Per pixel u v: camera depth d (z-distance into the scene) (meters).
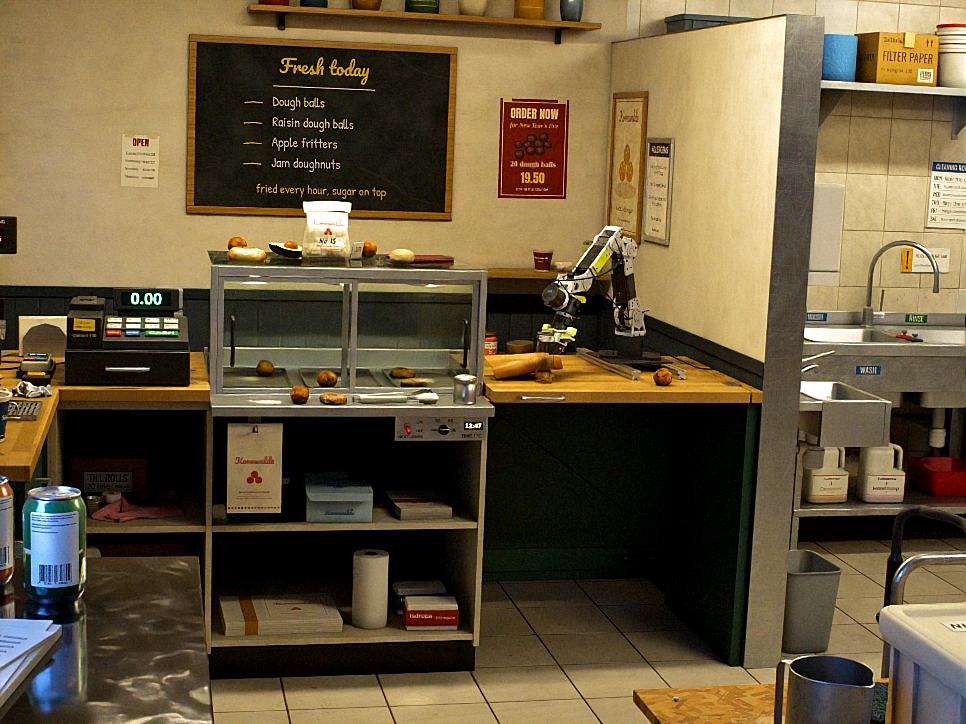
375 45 6.310
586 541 5.527
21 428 3.817
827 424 4.961
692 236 5.527
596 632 5.305
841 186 4.832
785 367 4.864
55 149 6.124
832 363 6.269
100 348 4.470
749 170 4.996
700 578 5.288
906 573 2.915
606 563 5.547
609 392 4.745
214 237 6.307
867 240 6.914
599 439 5.479
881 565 6.294
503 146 6.501
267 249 6.360
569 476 5.469
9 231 4.890
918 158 6.907
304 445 5.264
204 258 6.312
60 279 6.203
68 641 1.494
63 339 4.955
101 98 6.131
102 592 1.654
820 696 2.279
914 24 6.807
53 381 4.509
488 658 4.999
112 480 4.844
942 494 6.671
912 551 6.529
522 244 6.583
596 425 5.469
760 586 4.960
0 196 6.106
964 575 6.185
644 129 6.051
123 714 1.317
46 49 6.059
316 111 6.305
